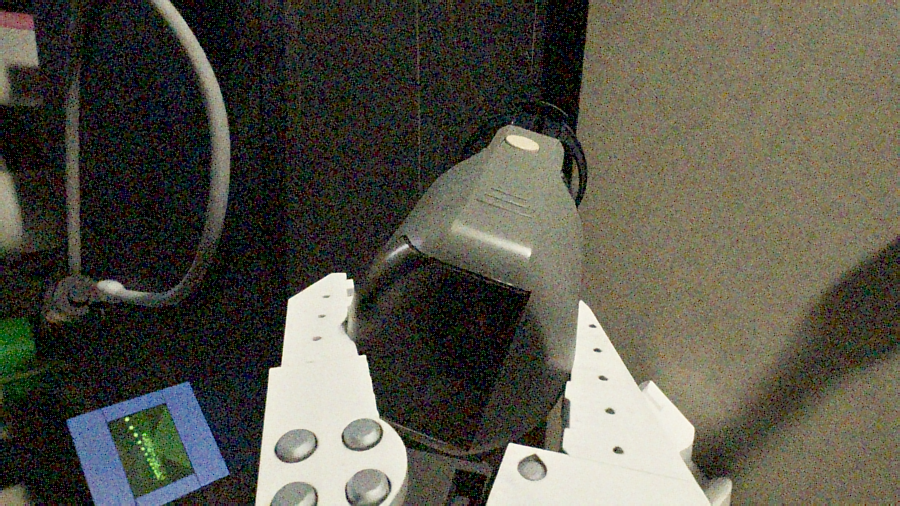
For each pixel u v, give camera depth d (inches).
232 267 8.91
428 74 9.00
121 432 9.65
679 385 9.91
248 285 8.63
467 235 4.26
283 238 7.75
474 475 3.54
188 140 9.37
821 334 8.34
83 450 9.17
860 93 7.66
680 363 9.84
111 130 11.82
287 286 7.86
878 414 8.01
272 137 7.59
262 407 8.85
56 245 21.12
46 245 20.82
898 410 7.85
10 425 31.19
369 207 8.63
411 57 8.68
